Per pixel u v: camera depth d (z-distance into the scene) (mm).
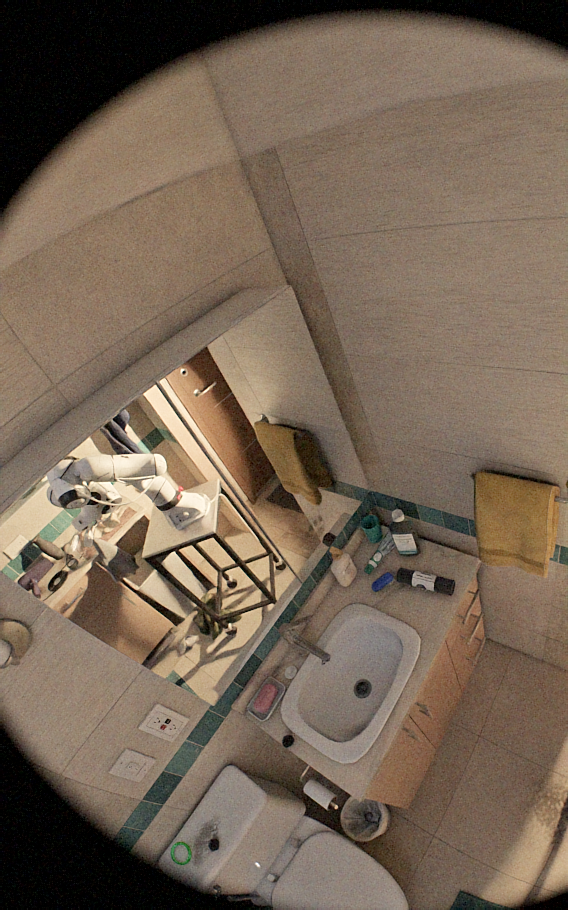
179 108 667
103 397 652
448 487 1268
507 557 1187
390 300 886
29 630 651
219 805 1073
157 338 763
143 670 878
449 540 1501
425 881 1336
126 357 720
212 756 1119
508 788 1521
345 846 1172
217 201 792
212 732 1103
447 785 1584
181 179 722
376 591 1371
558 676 1789
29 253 544
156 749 940
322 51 575
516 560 1183
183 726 998
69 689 729
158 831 971
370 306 926
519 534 1081
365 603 1371
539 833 1371
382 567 1458
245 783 1110
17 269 531
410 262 795
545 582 1366
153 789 945
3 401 562
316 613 1389
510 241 668
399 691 1127
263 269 935
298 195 806
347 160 702
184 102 670
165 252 732
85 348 655
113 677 814
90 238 613
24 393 587
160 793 967
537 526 1021
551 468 990
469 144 587
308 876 1114
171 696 958
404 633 1249
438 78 539
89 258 621
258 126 736
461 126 573
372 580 1430
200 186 752
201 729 1064
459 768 1621
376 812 1460
